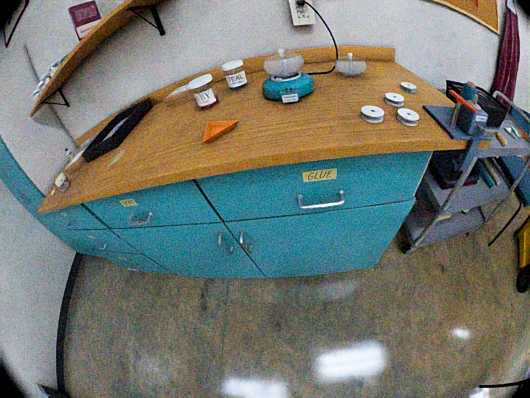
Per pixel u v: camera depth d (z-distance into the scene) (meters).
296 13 0.459
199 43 0.572
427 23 0.388
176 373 0.738
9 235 0.551
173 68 0.642
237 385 0.682
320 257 0.733
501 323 0.369
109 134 0.680
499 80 0.378
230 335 0.874
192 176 0.356
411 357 0.570
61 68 0.344
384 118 0.320
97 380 0.611
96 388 0.552
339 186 0.419
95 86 0.624
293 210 0.492
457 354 0.446
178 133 0.454
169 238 0.649
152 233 0.629
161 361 0.788
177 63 0.627
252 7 0.471
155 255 0.811
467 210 0.765
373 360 0.636
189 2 0.430
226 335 0.877
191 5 0.442
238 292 1.029
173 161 0.372
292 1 0.424
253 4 0.462
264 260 0.760
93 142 0.616
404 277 0.854
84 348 0.791
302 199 0.457
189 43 0.566
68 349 0.746
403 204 0.463
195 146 0.386
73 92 0.605
